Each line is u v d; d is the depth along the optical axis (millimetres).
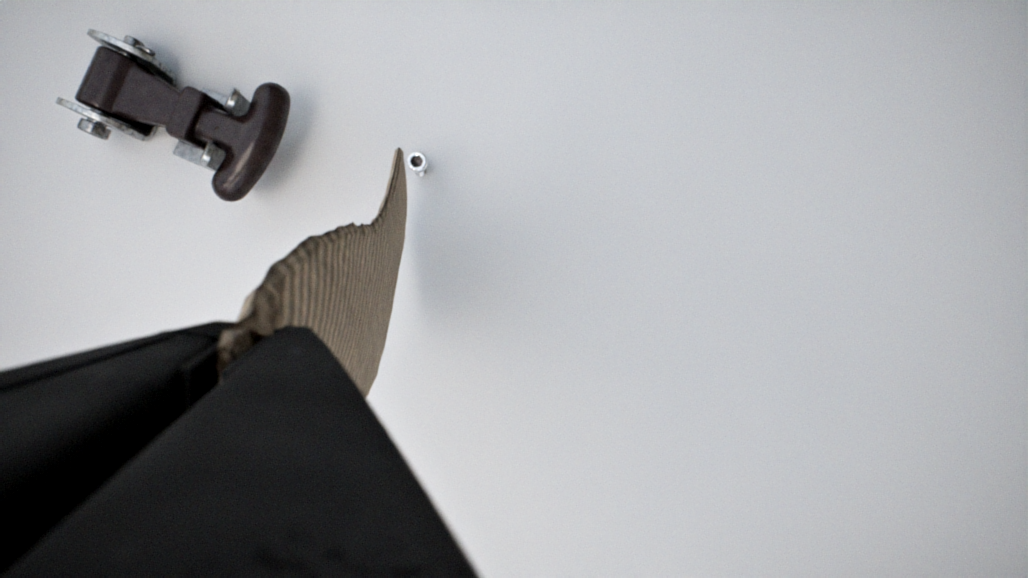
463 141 335
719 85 345
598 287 339
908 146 352
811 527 346
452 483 332
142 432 74
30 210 319
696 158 344
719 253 344
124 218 322
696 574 341
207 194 325
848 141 350
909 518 350
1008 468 354
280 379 79
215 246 325
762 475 344
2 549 52
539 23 338
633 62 342
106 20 323
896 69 352
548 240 337
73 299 320
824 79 349
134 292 322
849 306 349
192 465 56
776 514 344
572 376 337
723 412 343
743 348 344
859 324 349
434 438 332
